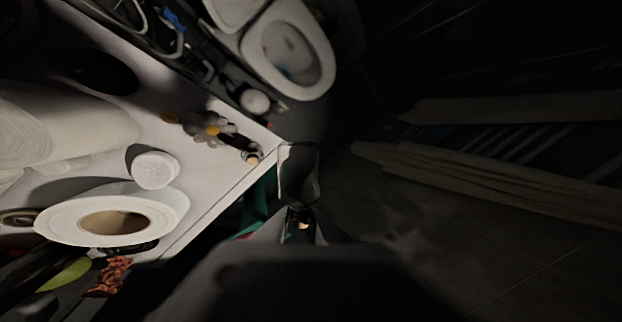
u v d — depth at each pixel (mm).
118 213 241
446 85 971
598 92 391
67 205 172
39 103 109
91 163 197
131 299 1458
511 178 423
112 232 216
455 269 452
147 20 314
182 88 189
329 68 598
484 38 903
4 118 98
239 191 310
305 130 1166
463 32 884
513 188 418
